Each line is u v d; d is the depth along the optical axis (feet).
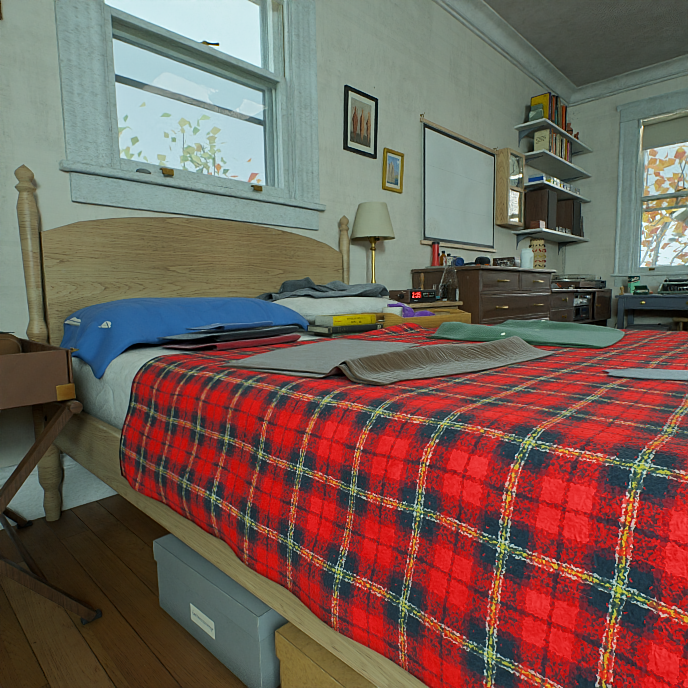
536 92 13.572
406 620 1.474
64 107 4.915
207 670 2.904
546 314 10.967
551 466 1.301
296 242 7.092
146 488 2.835
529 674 1.218
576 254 15.614
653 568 1.081
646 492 1.138
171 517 2.788
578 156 15.314
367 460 1.701
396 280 9.305
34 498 4.928
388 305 5.682
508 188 11.883
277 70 7.239
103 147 5.214
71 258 4.900
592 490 1.207
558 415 1.567
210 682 2.814
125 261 5.297
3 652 3.082
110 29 5.345
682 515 1.074
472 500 1.404
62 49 4.871
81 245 4.961
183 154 6.116
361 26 8.163
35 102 4.782
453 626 1.360
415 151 9.510
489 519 1.358
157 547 3.414
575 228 14.461
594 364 2.626
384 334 4.647
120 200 5.384
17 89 4.667
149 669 2.921
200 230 5.940
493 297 8.966
